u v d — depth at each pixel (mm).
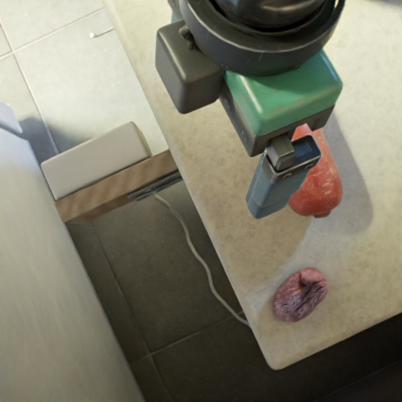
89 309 1353
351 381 1505
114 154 682
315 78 301
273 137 321
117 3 589
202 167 584
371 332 1507
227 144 584
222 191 583
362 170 581
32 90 1536
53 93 1534
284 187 354
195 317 1516
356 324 578
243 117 313
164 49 309
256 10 265
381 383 1415
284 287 569
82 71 1534
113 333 1461
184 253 1520
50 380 939
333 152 582
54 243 1315
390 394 1323
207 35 280
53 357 998
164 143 1527
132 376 1455
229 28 282
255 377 1510
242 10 267
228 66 296
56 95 1534
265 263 581
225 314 1515
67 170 682
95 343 1277
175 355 1514
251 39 281
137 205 1524
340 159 582
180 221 1491
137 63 588
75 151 683
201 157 584
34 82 1536
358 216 580
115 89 1532
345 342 1508
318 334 578
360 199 580
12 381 806
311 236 580
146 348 1518
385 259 579
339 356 1507
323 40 284
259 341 582
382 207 580
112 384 1262
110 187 673
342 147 582
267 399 1508
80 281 1385
